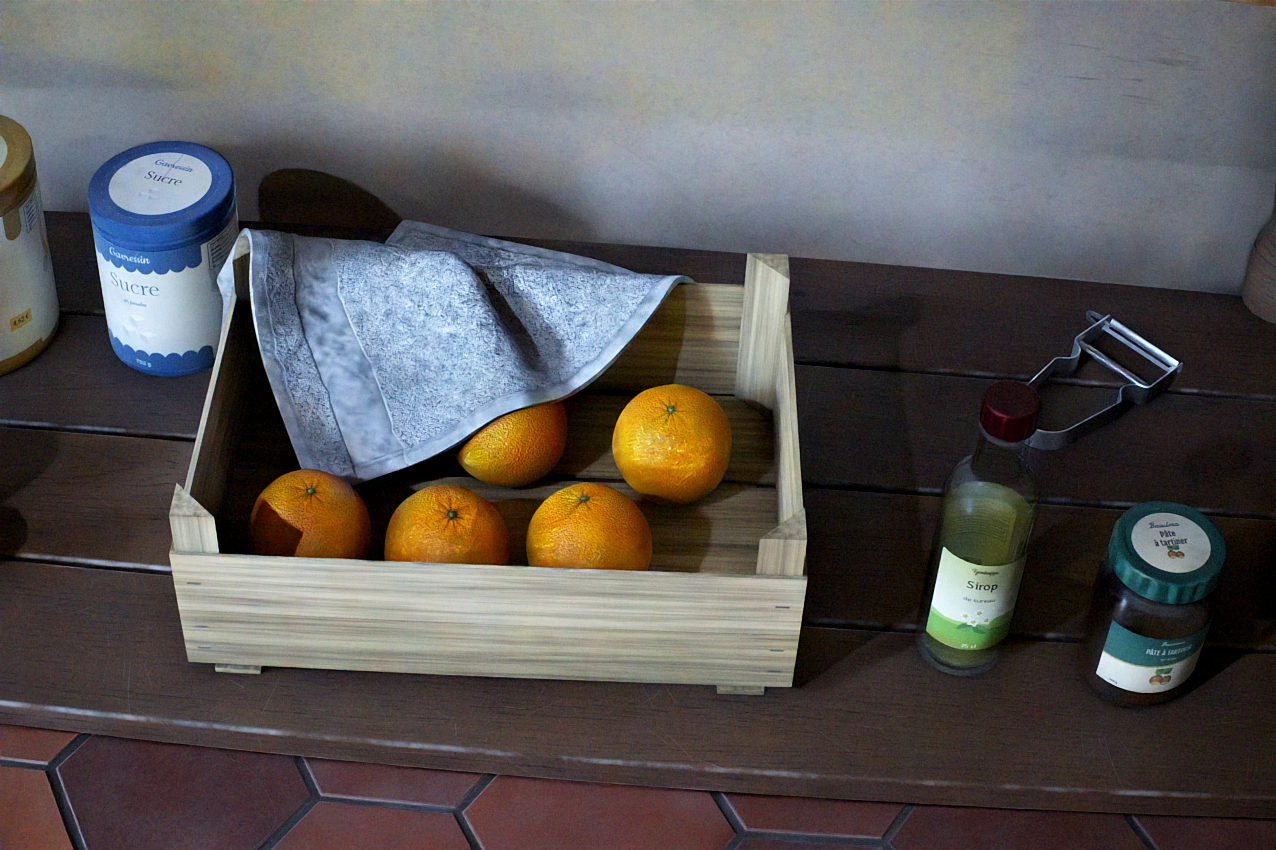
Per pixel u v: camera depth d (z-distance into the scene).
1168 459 1.389
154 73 1.502
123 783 1.343
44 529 1.302
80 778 1.344
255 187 1.570
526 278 1.338
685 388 1.307
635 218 1.568
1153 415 1.421
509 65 1.480
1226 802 1.180
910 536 1.327
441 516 1.218
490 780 1.364
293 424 1.292
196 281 1.365
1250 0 0.816
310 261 1.333
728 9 1.436
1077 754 1.199
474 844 1.325
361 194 1.569
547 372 1.319
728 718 1.213
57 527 1.304
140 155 1.383
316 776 1.357
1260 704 1.230
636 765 1.187
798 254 1.580
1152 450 1.395
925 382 1.437
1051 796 1.184
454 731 1.198
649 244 1.584
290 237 1.328
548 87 1.491
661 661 1.206
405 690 1.219
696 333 1.372
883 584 1.295
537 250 1.521
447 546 1.210
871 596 1.288
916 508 1.346
